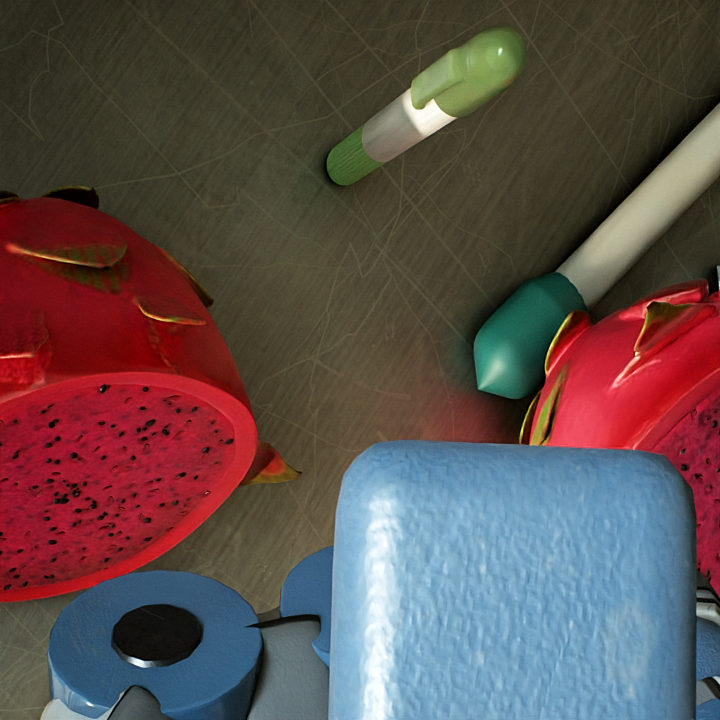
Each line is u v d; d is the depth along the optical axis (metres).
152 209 0.428
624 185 0.471
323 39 0.443
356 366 0.446
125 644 0.170
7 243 0.354
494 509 0.077
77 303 0.345
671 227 0.475
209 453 0.378
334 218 0.444
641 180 0.472
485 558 0.077
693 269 0.478
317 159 0.442
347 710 0.076
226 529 0.435
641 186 0.459
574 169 0.466
